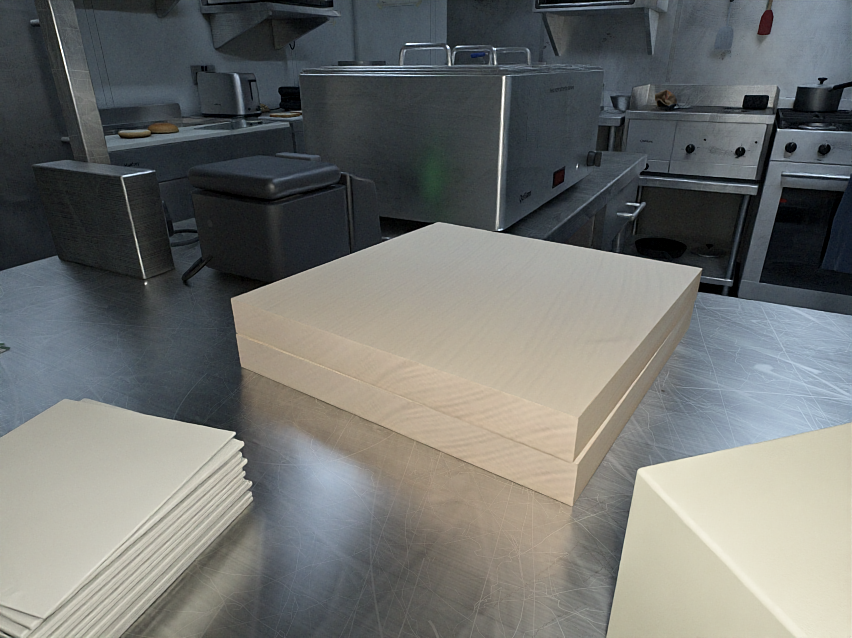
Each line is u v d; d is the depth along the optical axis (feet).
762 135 7.880
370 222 2.387
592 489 1.101
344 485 1.114
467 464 1.171
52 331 1.763
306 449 1.219
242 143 7.261
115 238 2.164
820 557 0.532
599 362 1.157
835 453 0.673
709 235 10.540
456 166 2.564
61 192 2.219
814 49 8.847
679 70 9.793
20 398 1.410
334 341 1.292
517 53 10.941
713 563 0.547
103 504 0.856
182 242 2.527
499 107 2.375
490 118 2.410
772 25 8.980
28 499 0.866
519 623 0.839
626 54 10.081
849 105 8.744
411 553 0.959
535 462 1.072
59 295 2.037
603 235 4.125
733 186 8.159
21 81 5.005
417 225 2.891
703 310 1.889
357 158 2.796
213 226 2.110
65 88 2.255
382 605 0.868
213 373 1.519
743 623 0.519
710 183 8.283
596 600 0.874
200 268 2.139
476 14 11.031
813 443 0.691
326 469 1.158
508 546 0.972
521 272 1.654
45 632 0.703
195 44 8.992
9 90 4.937
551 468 1.055
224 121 8.442
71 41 2.211
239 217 2.014
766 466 0.652
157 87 8.562
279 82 10.729
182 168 6.549
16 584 0.725
